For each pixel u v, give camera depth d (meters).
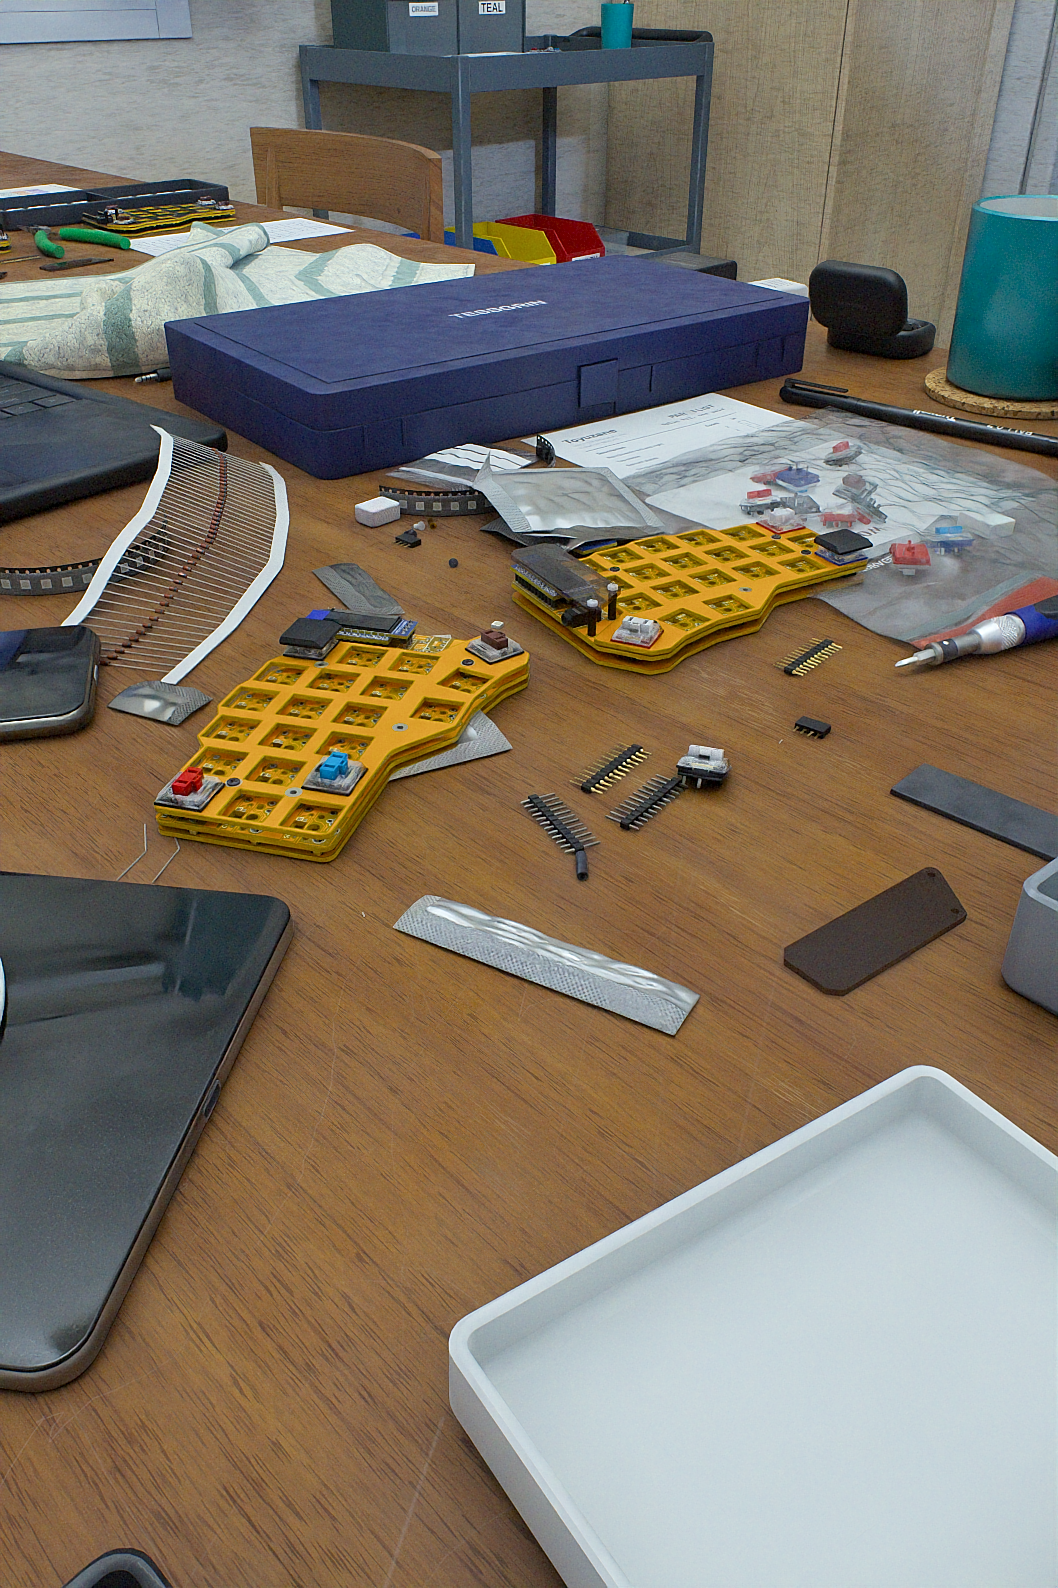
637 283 0.799
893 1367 0.220
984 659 0.459
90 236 1.134
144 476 0.613
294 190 1.835
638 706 0.430
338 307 0.742
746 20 2.425
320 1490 0.209
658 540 0.532
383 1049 0.294
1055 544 0.550
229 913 0.324
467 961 0.320
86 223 1.218
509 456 0.649
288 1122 0.275
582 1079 0.286
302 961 0.320
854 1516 0.198
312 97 2.202
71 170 1.544
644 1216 0.230
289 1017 0.303
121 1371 0.227
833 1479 0.203
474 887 0.345
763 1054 0.292
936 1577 0.191
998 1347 0.224
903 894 0.343
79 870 0.352
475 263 1.069
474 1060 0.291
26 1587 0.197
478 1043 0.295
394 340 0.677
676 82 2.587
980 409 0.708
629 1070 0.288
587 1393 0.215
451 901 0.336
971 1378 0.219
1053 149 2.653
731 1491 0.201
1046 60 2.610
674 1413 0.212
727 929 0.330
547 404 0.676
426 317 0.722
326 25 2.228
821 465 0.635
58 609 0.494
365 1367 0.227
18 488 0.571
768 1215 0.247
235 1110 0.278
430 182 1.545
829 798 0.382
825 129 2.390
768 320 0.748
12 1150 0.259
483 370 0.643
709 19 2.481
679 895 0.342
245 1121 0.275
